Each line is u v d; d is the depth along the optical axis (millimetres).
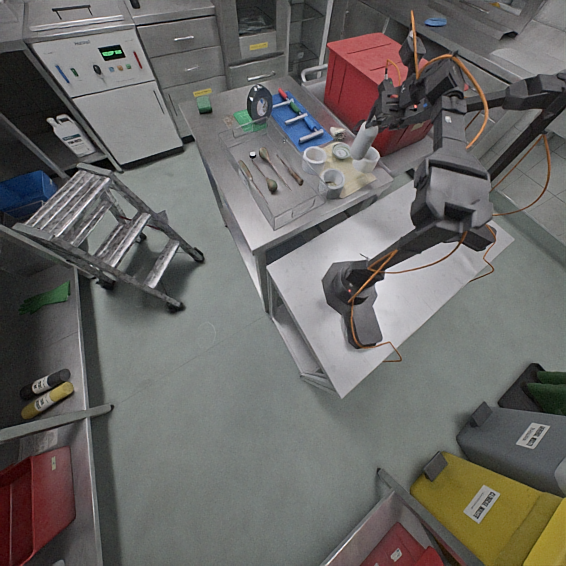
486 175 285
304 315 640
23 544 817
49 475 830
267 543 985
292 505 1046
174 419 1179
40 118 1859
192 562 949
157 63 1621
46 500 788
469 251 775
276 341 1390
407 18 1631
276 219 685
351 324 575
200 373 1287
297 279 693
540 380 1316
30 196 1581
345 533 1011
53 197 893
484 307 1565
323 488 1079
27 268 1329
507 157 568
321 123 939
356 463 1129
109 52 1379
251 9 1980
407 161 879
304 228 704
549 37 1388
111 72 1453
